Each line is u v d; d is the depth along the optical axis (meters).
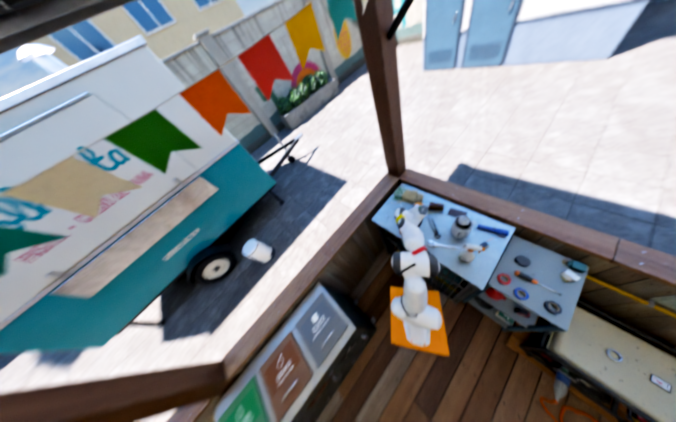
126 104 1.712
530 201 2.093
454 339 1.616
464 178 2.576
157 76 1.785
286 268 2.688
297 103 5.503
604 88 2.687
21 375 3.246
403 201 1.584
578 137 2.363
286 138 5.575
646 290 0.926
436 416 1.393
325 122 5.308
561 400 1.251
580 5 2.840
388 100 1.168
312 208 3.279
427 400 1.456
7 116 1.341
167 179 2.106
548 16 3.100
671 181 1.765
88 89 1.540
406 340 1.125
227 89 0.568
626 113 2.337
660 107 2.235
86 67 1.486
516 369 1.398
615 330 1.046
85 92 1.512
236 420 1.093
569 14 2.957
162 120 0.501
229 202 2.738
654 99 2.322
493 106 3.270
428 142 3.284
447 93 4.033
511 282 1.067
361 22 0.927
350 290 2.133
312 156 4.391
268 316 1.353
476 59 4.141
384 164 3.330
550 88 3.058
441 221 1.359
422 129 3.569
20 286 1.645
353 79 6.748
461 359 1.531
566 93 2.875
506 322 1.458
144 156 0.511
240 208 2.898
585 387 1.055
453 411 1.380
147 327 2.918
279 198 3.811
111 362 2.745
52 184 0.423
